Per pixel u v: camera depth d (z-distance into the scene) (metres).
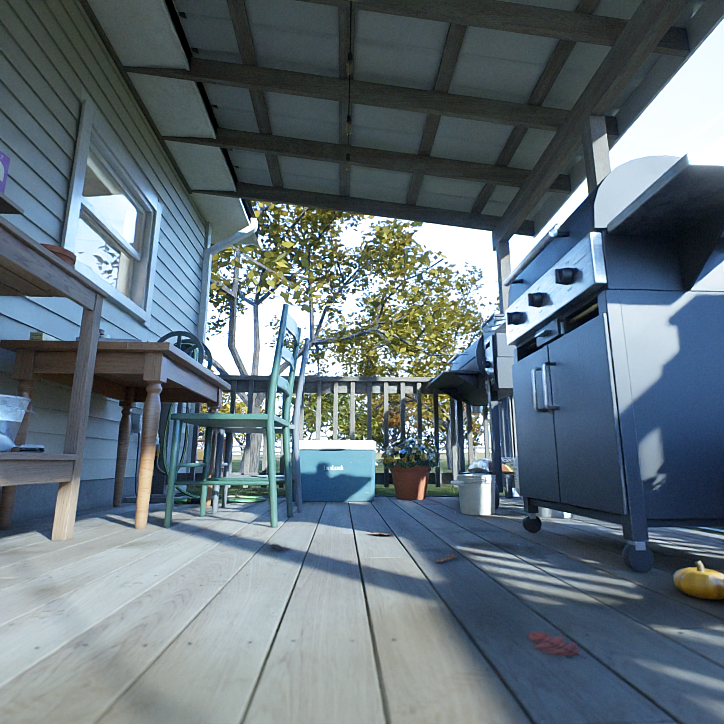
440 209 4.154
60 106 2.232
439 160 3.481
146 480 1.795
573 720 0.455
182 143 3.465
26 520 2.019
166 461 3.421
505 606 0.816
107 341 1.844
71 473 1.540
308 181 4.024
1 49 1.834
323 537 1.567
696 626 0.718
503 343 2.616
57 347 1.827
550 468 1.478
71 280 1.525
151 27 2.542
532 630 0.699
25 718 0.458
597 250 1.227
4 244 1.222
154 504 2.794
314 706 0.480
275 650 0.623
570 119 2.737
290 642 0.651
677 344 1.186
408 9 2.252
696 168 0.957
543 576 1.032
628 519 1.093
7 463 1.244
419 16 2.279
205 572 1.067
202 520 2.026
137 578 1.011
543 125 2.882
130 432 2.726
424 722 0.451
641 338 1.184
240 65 2.840
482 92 2.914
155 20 2.501
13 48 1.911
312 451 3.062
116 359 1.881
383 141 3.427
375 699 0.495
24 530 1.721
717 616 0.766
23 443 1.812
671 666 0.576
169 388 2.787
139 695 0.503
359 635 0.678
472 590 0.918
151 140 3.282
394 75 2.841
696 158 0.949
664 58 2.490
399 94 2.865
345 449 3.077
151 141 3.280
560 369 1.419
